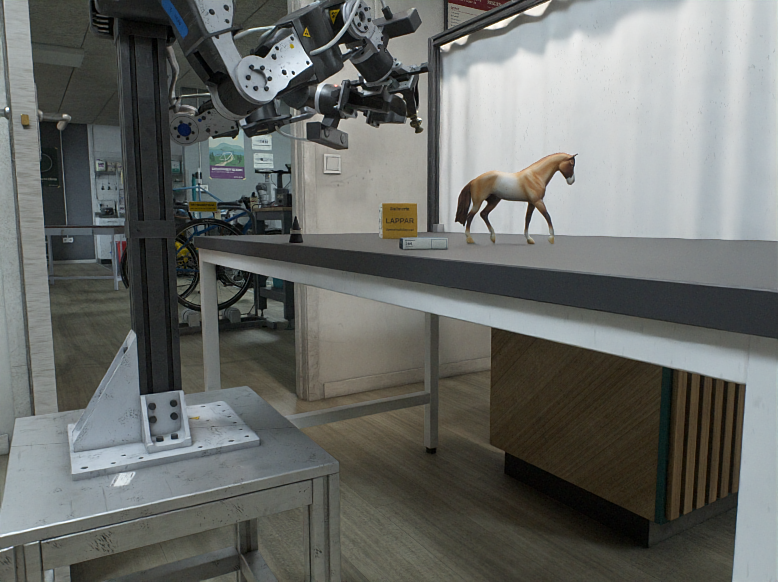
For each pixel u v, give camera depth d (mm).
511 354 1821
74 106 9467
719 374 409
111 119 10707
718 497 1522
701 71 1218
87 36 5868
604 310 475
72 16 5290
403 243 859
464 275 626
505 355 1844
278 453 867
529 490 1796
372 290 817
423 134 2872
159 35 843
